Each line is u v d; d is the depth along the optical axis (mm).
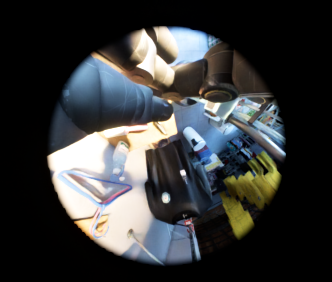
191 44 289
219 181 2235
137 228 190
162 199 366
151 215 346
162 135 363
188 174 443
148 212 340
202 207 272
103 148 244
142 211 299
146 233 206
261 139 143
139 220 235
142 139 346
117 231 112
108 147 279
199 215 247
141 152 692
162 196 380
